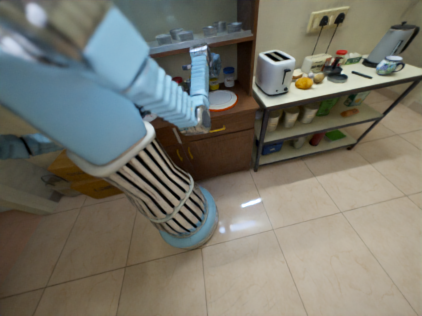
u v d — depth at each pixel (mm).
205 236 964
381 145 1528
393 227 1051
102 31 170
